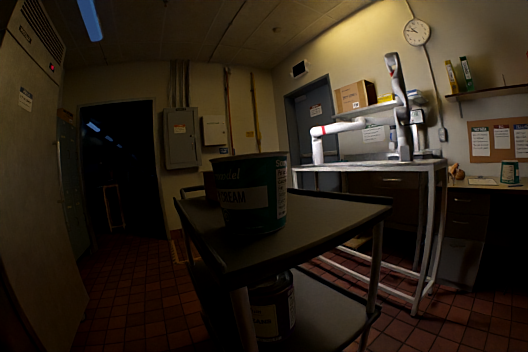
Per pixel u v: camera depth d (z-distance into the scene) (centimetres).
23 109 47.8
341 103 209.9
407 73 154.8
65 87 185.4
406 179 124.9
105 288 136.5
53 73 72.2
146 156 1095.6
